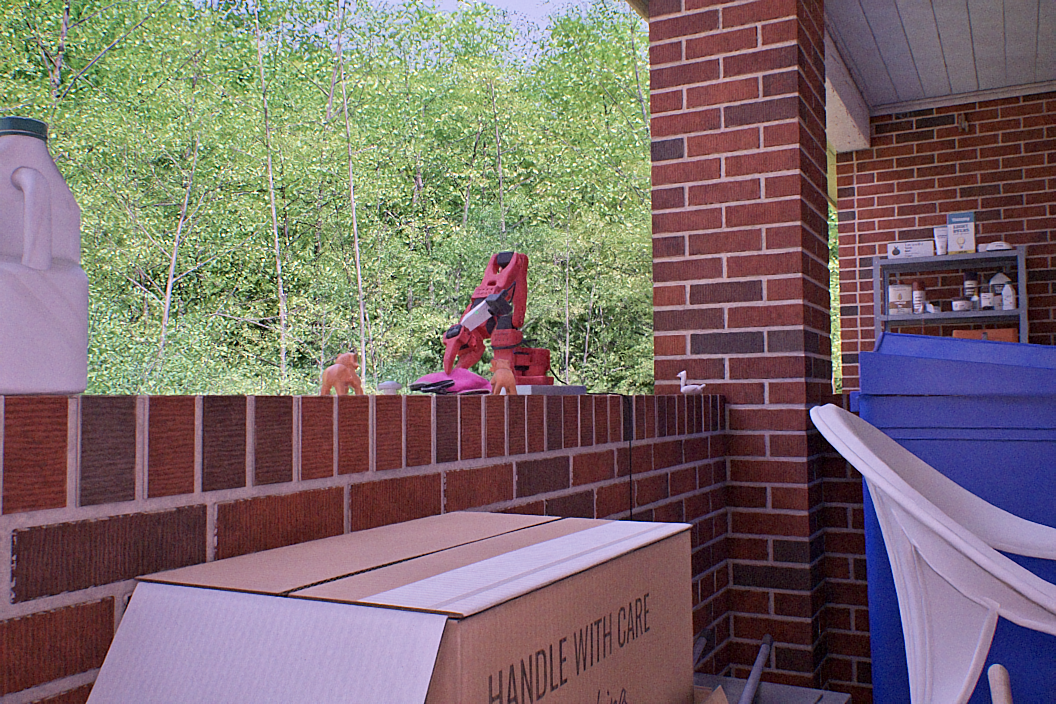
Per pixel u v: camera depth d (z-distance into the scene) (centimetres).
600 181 4292.7
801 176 257.8
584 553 86.4
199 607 72.4
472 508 141.5
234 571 79.3
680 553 102.8
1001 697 137.0
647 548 94.2
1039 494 200.1
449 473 135.5
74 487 82.3
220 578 76.3
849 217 564.2
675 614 100.8
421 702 60.6
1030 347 213.7
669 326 271.7
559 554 85.9
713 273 266.5
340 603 67.8
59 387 84.9
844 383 561.6
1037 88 520.8
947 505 124.0
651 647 94.2
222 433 97.3
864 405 215.1
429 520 111.2
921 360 209.0
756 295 260.8
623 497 194.3
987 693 203.1
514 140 3946.7
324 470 111.2
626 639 88.6
